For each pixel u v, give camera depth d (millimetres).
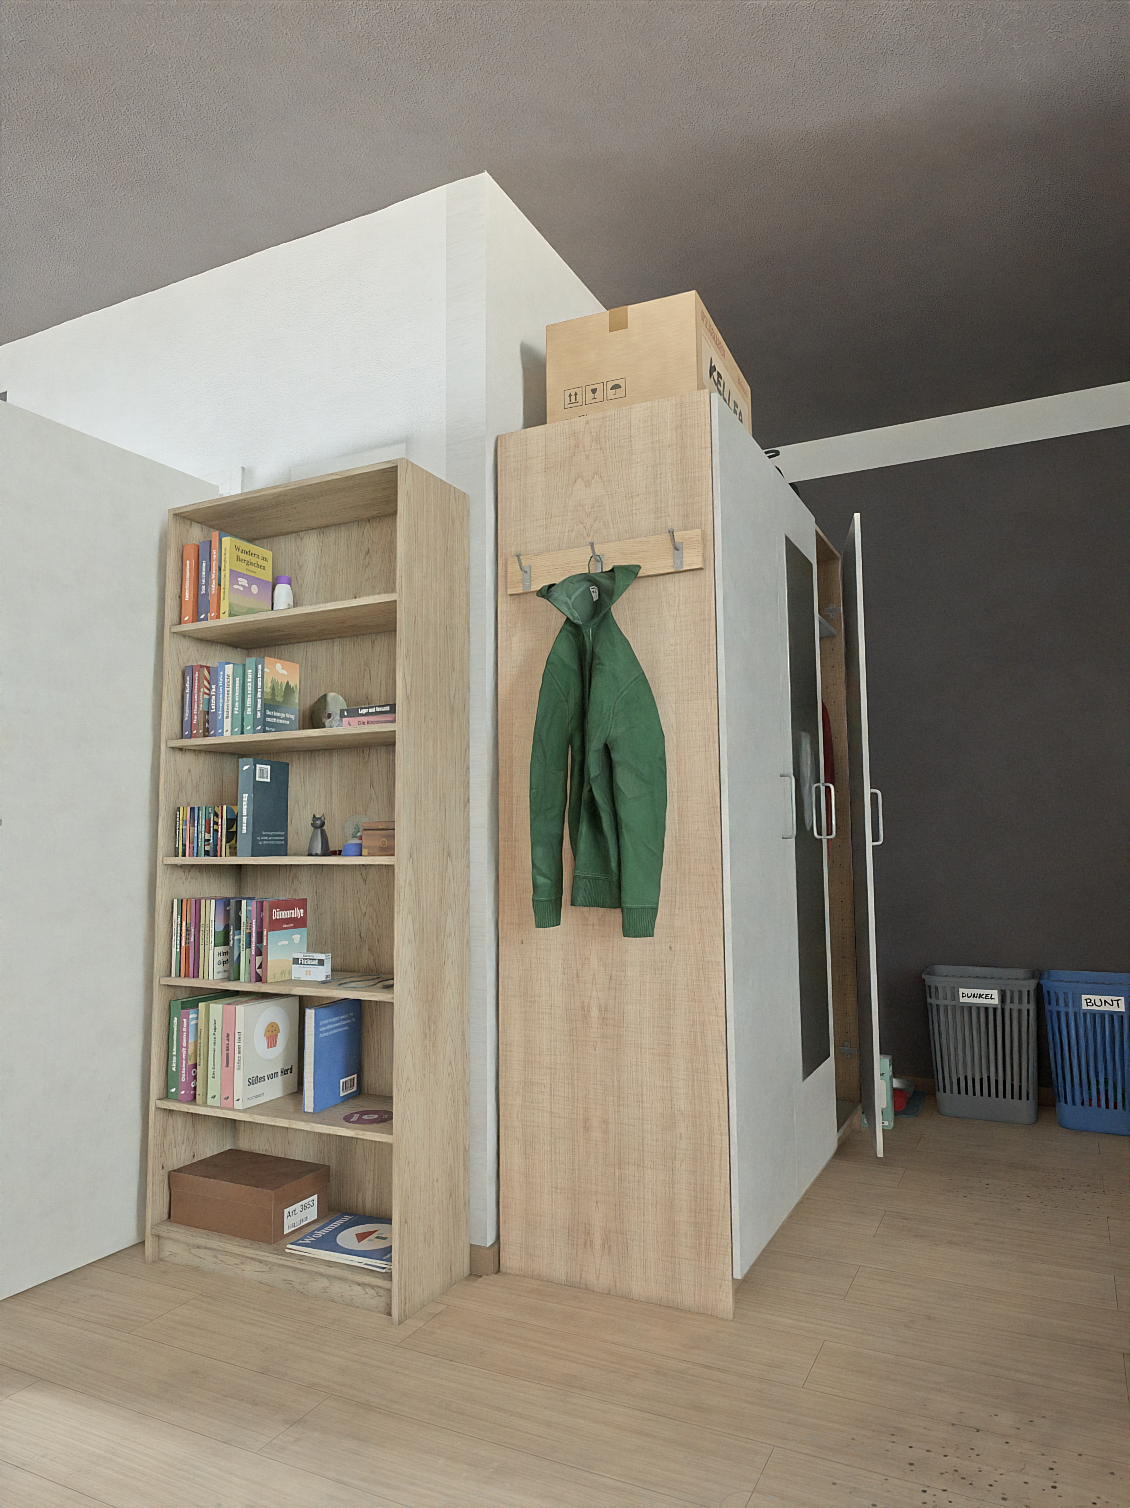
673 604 2256
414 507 2263
